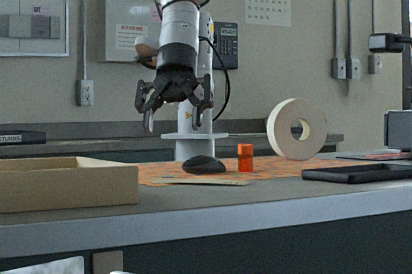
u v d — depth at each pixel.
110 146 2.927
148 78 3.401
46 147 2.784
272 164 1.610
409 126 1.951
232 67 3.596
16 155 2.725
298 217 1.055
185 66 1.413
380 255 1.217
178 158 2.107
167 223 0.940
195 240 1.019
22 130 3.013
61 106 3.180
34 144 2.811
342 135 3.585
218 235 1.039
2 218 0.874
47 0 3.110
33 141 2.810
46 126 3.130
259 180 1.300
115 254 0.948
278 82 3.804
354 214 1.115
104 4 3.192
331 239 1.155
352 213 1.113
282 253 1.102
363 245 1.194
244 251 1.065
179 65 1.410
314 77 3.933
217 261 1.040
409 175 1.309
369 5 4.138
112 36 3.203
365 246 1.196
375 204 1.139
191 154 2.082
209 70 2.097
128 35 3.244
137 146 2.991
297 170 1.467
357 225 1.184
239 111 3.680
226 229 0.989
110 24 3.195
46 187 0.942
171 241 0.999
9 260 0.878
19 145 2.749
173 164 1.631
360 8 4.100
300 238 1.120
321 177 1.272
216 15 3.586
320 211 1.077
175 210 0.955
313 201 1.069
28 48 3.075
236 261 1.058
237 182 1.243
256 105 3.734
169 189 1.173
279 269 1.101
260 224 1.019
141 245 0.975
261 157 1.832
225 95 3.620
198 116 1.376
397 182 1.245
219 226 0.983
